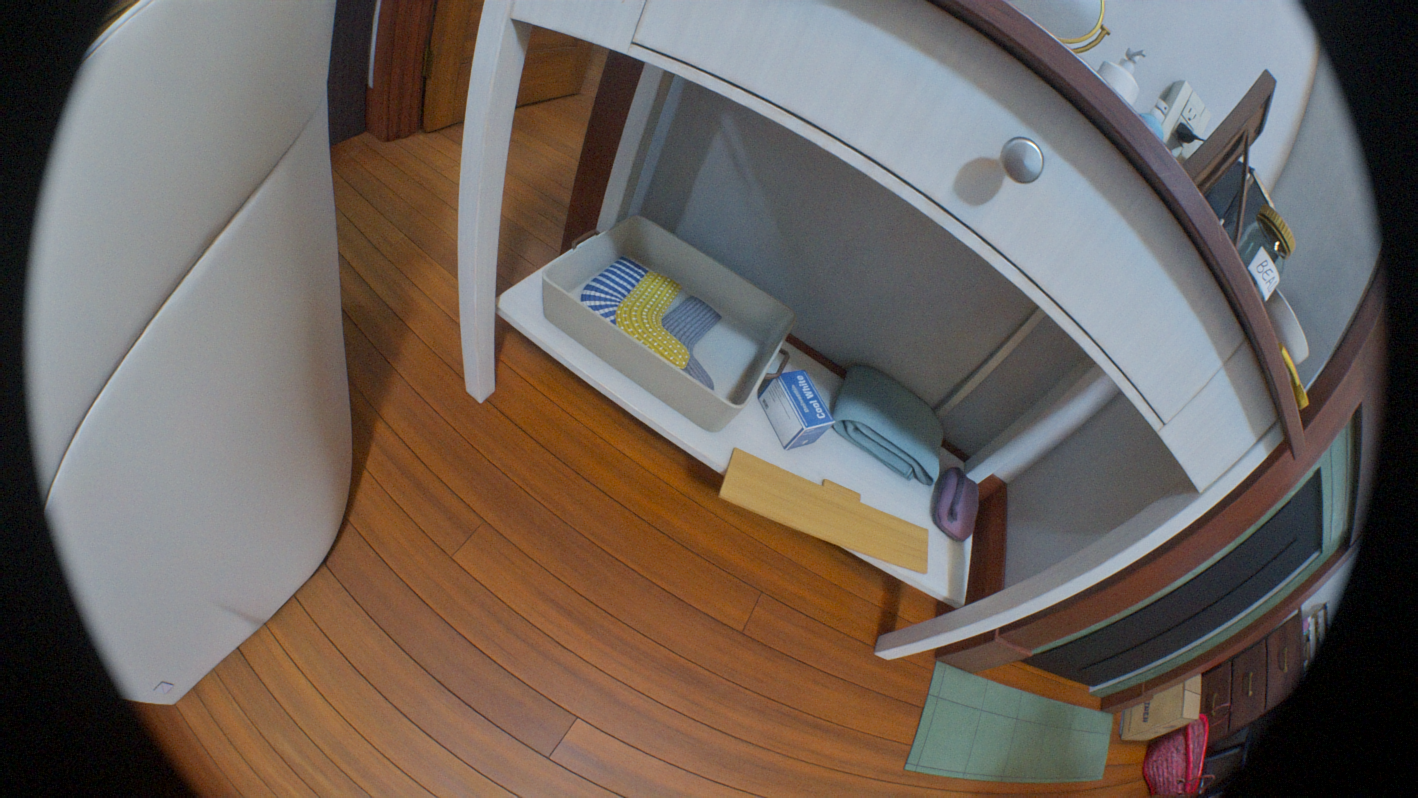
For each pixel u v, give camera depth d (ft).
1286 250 0.348
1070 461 2.074
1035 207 0.725
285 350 0.893
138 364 0.315
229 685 0.587
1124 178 0.576
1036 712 1.828
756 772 1.423
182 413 0.476
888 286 2.360
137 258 0.266
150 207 0.268
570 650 1.653
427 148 3.800
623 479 2.371
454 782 0.952
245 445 0.742
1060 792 1.209
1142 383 0.742
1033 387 2.203
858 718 1.739
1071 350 1.969
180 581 0.449
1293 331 0.382
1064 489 1.994
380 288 2.526
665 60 0.919
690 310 2.512
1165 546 1.033
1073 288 0.758
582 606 1.817
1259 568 0.719
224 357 0.614
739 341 2.537
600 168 2.692
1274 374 0.389
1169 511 0.835
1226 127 0.372
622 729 1.444
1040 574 1.342
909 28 0.658
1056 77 0.511
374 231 2.821
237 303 0.634
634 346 1.918
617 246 2.554
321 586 1.280
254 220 0.633
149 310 0.332
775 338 2.553
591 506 2.195
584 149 2.661
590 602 1.845
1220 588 0.953
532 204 3.726
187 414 0.494
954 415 2.573
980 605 1.575
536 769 1.162
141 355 0.323
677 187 2.614
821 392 2.521
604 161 2.650
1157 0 0.738
